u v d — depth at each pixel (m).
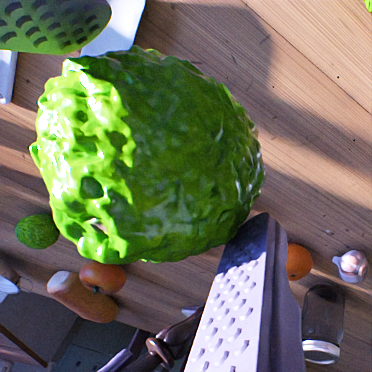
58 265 0.686
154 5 0.271
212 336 0.059
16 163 0.450
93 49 0.291
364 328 0.722
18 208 0.537
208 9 0.268
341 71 0.292
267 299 0.061
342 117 0.327
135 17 0.266
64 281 0.675
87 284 0.604
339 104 0.317
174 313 0.809
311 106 0.322
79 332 2.026
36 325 1.318
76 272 0.701
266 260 0.072
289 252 0.478
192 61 0.303
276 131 0.351
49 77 0.338
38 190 0.491
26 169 0.457
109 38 0.283
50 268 0.703
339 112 0.323
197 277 0.641
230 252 0.088
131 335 2.194
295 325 0.066
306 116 0.332
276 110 0.331
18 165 0.453
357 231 0.463
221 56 0.296
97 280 0.593
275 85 0.311
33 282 0.778
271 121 0.342
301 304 0.672
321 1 0.252
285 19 0.265
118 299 0.788
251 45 0.285
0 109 0.380
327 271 0.558
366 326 0.712
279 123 0.343
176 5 0.268
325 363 0.552
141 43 0.297
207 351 0.056
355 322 0.704
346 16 0.258
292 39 0.277
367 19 0.257
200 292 0.693
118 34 0.280
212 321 0.064
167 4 0.269
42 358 1.456
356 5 0.251
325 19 0.262
